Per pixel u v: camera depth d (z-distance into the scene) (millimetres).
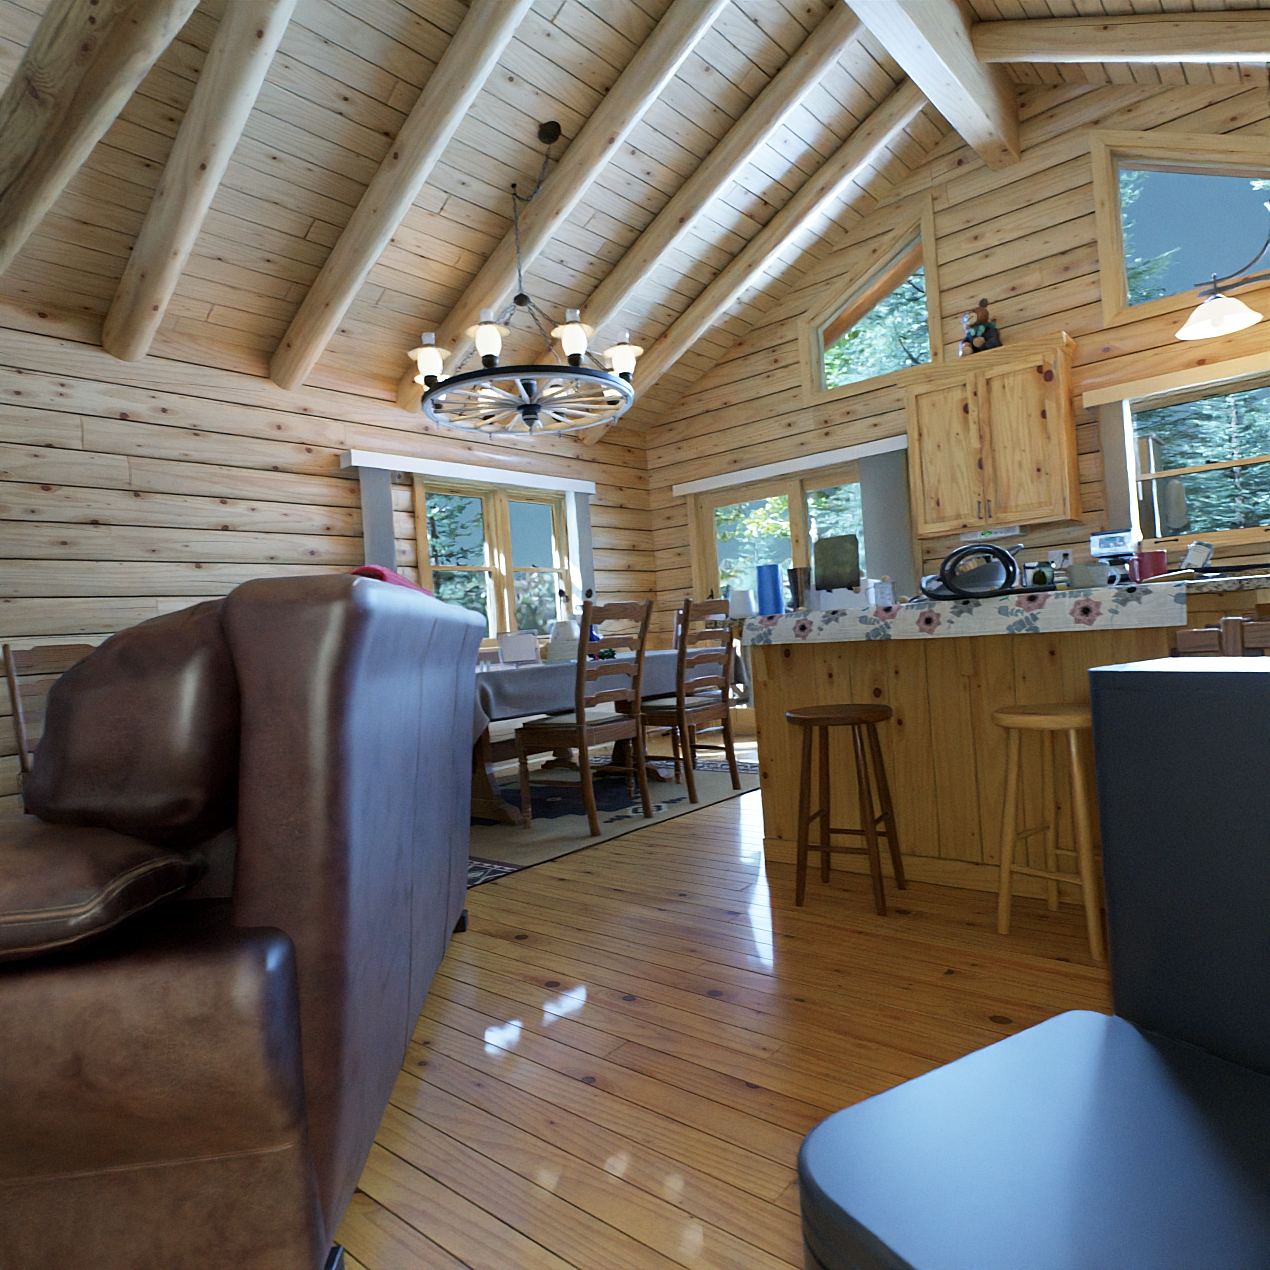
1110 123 4941
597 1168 1384
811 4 4264
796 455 6413
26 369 3935
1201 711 812
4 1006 956
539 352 5823
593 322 5496
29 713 3708
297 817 1086
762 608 2884
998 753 2577
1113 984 911
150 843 1154
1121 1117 690
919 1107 725
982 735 2606
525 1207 1301
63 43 2105
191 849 1271
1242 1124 670
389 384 5405
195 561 4454
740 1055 1717
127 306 4000
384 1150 1477
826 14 4353
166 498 4352
